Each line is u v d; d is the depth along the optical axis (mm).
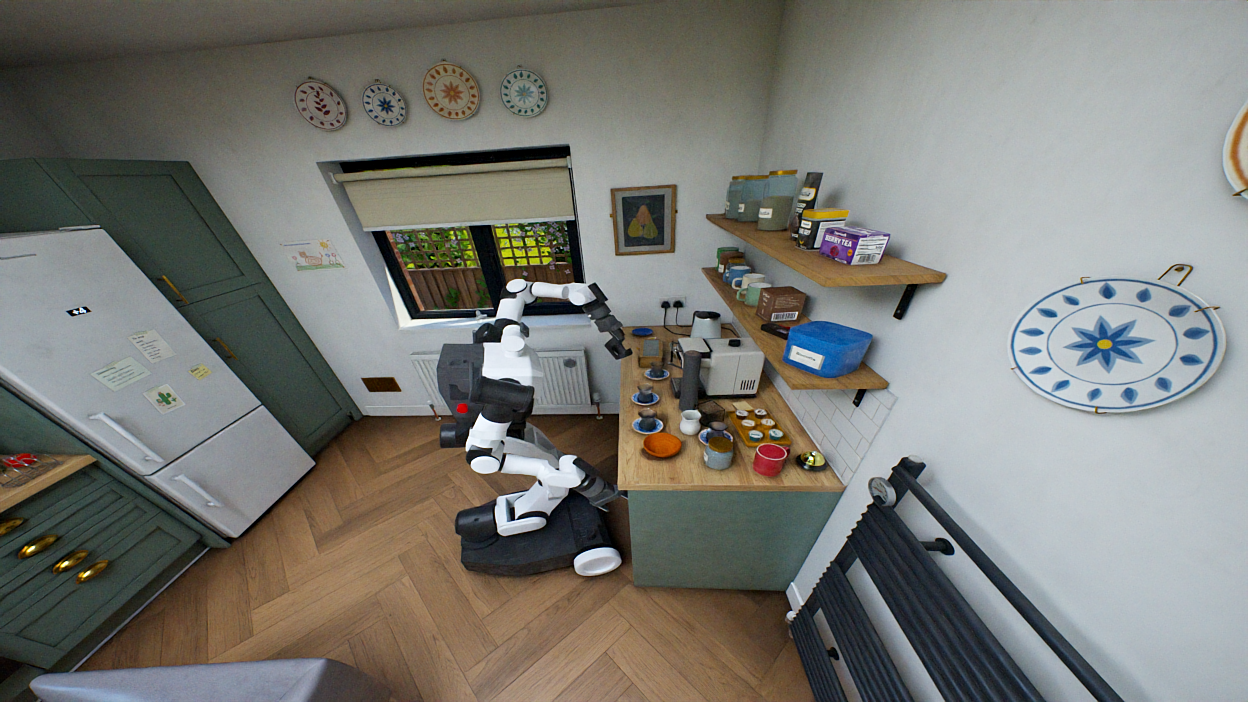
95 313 1475
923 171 786
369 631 1545
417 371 2573
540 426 2748
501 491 2197
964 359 706
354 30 1504
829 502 1168
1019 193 595
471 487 2240
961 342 711
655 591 1624
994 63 627
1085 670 441
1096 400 491
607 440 2559
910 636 723
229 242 2034
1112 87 477
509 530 1661
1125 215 470
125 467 1595
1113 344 479
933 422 785
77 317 1427
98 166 1540
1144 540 464
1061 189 538
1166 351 431
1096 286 485
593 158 1776
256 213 2030
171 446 1700
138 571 1636
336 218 2024
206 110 1737
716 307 2240
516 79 1594
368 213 2075
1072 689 548
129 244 1626
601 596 1618
